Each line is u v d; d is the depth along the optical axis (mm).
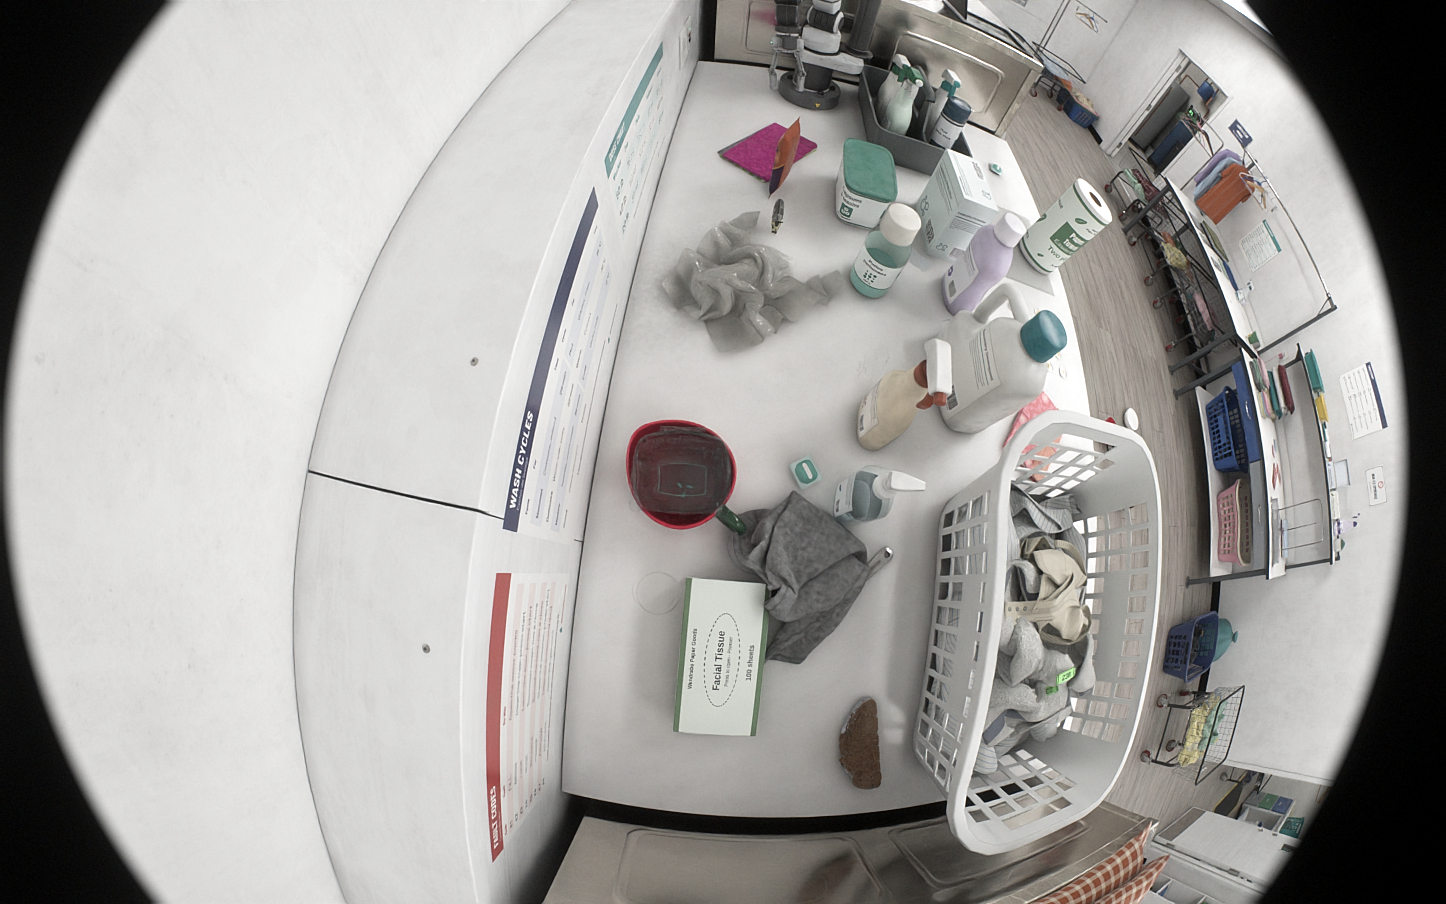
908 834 539
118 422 85
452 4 281
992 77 800
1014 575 586
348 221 319
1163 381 2037
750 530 714
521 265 383
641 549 716
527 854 423
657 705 662
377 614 310
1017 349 551
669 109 817
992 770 527
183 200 98
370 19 182
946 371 505
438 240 392
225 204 145
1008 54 683
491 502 358
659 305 809
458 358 361
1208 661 1339
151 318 104
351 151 276
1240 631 1223
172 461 148
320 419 346
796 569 671
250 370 236
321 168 245
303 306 292
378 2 173
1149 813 1269
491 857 314
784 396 776
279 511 293
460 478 339
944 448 765
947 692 578
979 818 536
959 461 761
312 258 284
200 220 124
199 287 149
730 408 769
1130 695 1559
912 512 739
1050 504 694
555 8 519
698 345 793
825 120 958
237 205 160
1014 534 602
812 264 839
